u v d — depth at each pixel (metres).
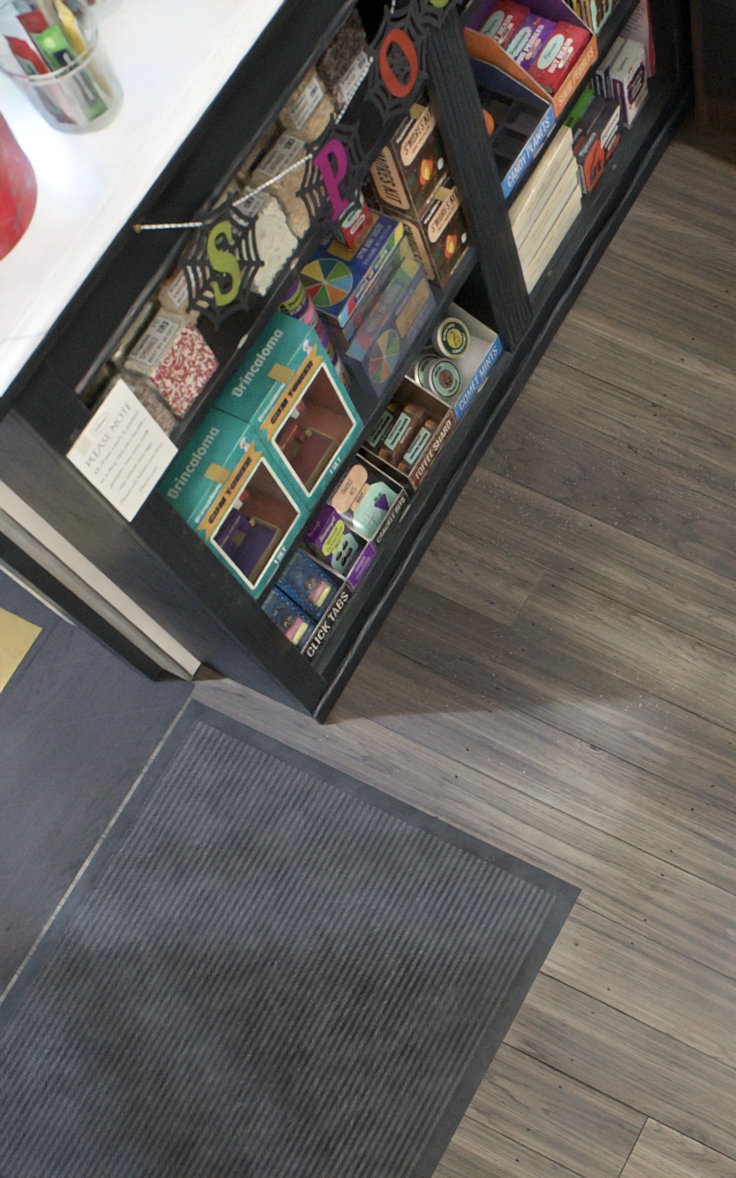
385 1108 2.079
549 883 2.175
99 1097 2.086
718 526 2.349
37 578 1.886
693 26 2.346
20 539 1.768
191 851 2.192
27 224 1.261
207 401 1.631
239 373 1.756
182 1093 2.087
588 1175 2.056
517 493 2.369
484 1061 2.100
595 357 2.442
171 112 1.306
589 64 2.188
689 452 2.389
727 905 2.168
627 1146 2.068
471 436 2.333
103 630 2.079
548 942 2.150
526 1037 2.114
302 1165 2.057
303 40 1.475
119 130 1.294
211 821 2.205
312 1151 2.063
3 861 2.191
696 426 2.403
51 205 1.271
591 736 2.247
